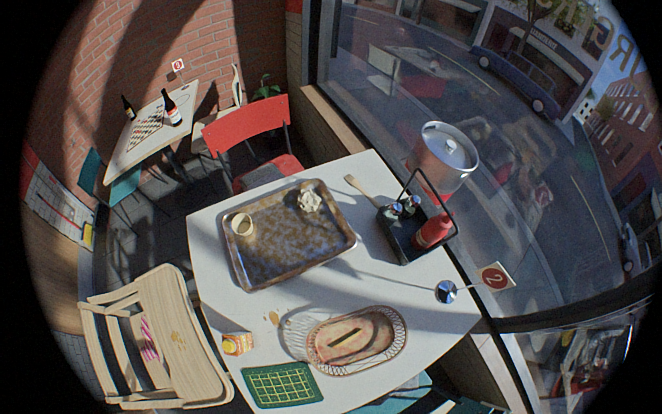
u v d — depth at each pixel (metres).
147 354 0.285
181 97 0.872
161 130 0.700
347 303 0.436
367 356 0.359
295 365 0.328
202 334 0.324
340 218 0.546
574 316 0.180
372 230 0.550
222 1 0.670
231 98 1.350
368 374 0.331
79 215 0.616
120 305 0.267
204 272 0.419
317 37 0.946
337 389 0.301
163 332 0.282
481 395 0.460
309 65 1.120
